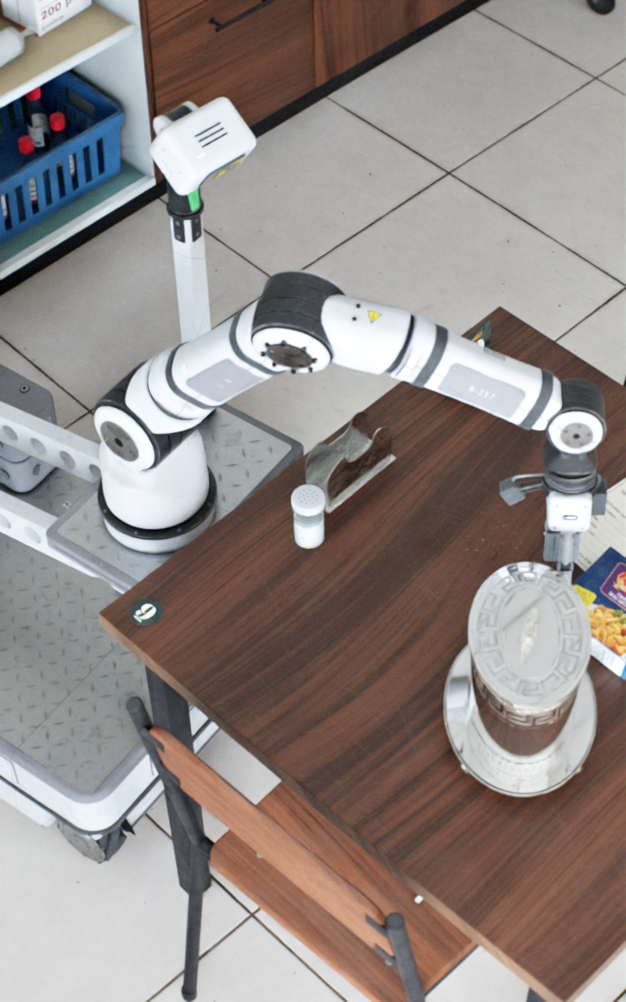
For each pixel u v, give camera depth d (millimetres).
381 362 2130
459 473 2568
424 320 2143
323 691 2334
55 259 3966
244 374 2240
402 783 2244
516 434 2613
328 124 4265
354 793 2236
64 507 3203
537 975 2070
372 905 2059
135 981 2875
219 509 2635
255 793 3103
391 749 2276
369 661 2364
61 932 2933
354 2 4110
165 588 2445
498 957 2107
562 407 2173
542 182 4119
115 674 2972
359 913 2101
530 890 2143
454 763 2261
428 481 2559
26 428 2860
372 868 2498
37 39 3642
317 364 2150
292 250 3981
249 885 2483
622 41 4474
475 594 2431
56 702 2936
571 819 2205
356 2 4115
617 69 4397
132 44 3725
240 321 2196
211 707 2321
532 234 4005
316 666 2360
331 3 4054
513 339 2737
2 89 3535
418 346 2123
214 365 2246
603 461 2578
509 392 2157
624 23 4525
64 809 2886
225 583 2449
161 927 2938
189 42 3793
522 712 2110
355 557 2474
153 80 3784
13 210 3794
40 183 3805
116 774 2850
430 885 2151
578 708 2271
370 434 2618
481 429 2621
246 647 2381
